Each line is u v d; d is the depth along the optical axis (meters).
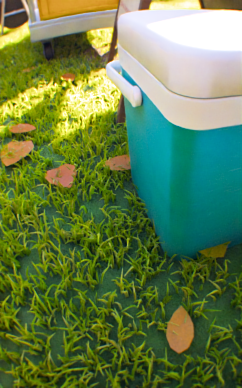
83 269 0.465
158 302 0.424
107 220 0.555
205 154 0.319
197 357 0.365
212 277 0.454
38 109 0.842
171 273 0.449
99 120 0.809
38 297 0.419
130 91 0.382
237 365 0.346
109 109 0.851
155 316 0.417
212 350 0.369
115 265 0.486
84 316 0.425
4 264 0.498
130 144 0.538
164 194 0.403
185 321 0.385
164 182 0.389
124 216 0.559
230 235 0.459
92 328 0.390
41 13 1.074
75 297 0.426
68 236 0.512
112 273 0.476
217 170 0.342
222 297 0.427
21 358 0.357
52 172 0.630
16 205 0.567
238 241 0.482
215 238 0.451
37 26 1.032
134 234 0.528
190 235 0.426
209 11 0.404
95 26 1.099
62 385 0.348
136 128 0.461
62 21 1.047
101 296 0.447
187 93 0.270
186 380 0.342
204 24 0.319
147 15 0.366
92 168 0.664
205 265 0.441
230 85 0.263
